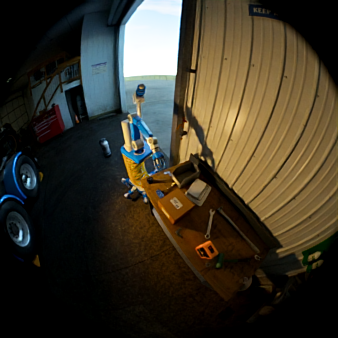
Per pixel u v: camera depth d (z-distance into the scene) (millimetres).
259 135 578
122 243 1274
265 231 611
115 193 1872
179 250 1111
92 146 2826
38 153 2459
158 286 863
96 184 1953
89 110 4034
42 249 626
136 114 1041
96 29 1498
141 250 1242
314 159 260
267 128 522
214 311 473
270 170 581
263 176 643
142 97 1006
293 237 379
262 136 571
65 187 1757
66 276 540
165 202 822
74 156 2479
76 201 1603
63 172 2034
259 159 643
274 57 241
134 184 1725
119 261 1063
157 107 5334
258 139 595
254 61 371
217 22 329
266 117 493
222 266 511
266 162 598
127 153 1311
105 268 927
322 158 199
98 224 1408
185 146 1420
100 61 2833
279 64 244
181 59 751
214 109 848
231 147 843
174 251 1270
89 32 1433
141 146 1252
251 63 397
